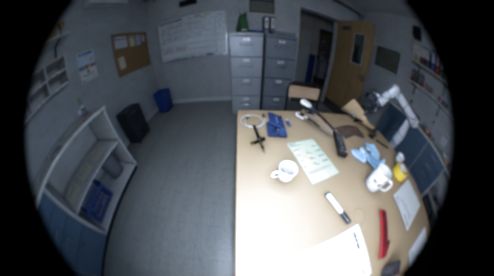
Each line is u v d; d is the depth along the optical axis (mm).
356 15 1108
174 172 1278
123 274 301
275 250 225
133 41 1312
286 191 358
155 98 2152
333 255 175
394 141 500
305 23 2506
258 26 1728
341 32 1446
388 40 752
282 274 168
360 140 525
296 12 1464
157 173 1250
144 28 1455
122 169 1111
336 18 1339
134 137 1535
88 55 575
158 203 975
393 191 247
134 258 490
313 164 432
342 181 357
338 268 137
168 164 1361
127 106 1476
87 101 765
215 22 1663
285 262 194
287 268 180
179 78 2347
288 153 483
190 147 1589
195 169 1322
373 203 253
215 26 1714
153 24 1512
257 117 693
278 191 361
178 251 660
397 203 194
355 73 1500
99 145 892
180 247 691
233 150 1546
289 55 1513
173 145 1617
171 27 1626
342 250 177
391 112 974
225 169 1328
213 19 1622
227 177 1250
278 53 1508
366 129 609
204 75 2342
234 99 1990
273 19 1426
